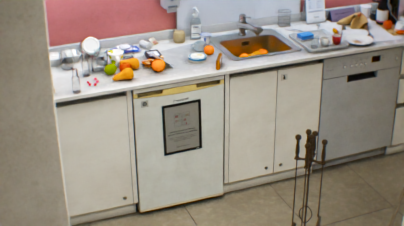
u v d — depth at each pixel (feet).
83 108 12.599
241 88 13.661
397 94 15.253
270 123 14.271
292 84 14.069
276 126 14.359
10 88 4.513
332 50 14.207
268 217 13.944
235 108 13.804
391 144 15.802
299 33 14.643
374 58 14.557
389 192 14.666
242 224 13.743
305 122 14.595
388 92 15.105
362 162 15.808
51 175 4.892
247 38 14.916
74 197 13.303
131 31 14.475
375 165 15.678
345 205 14.269
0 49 4.379
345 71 14.417
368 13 16.026
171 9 14.252
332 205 14.281
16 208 4.897
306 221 12.841
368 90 14.866
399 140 15.849
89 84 12.709
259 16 15.376
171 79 12.957
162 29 14.715
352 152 15.438
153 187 13.825
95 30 14.173
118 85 12.742
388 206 14.192
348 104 14.819
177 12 14.619
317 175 15.342
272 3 15.358
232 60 13.752
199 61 13.641
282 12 15.265
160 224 13.767
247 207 14.273
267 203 14.394
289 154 14.795
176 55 14.011
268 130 14.326
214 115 13.645
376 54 14.538
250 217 13.954
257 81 13.730
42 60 4.517
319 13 15.644
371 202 14.343
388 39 14.787
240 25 14.787
